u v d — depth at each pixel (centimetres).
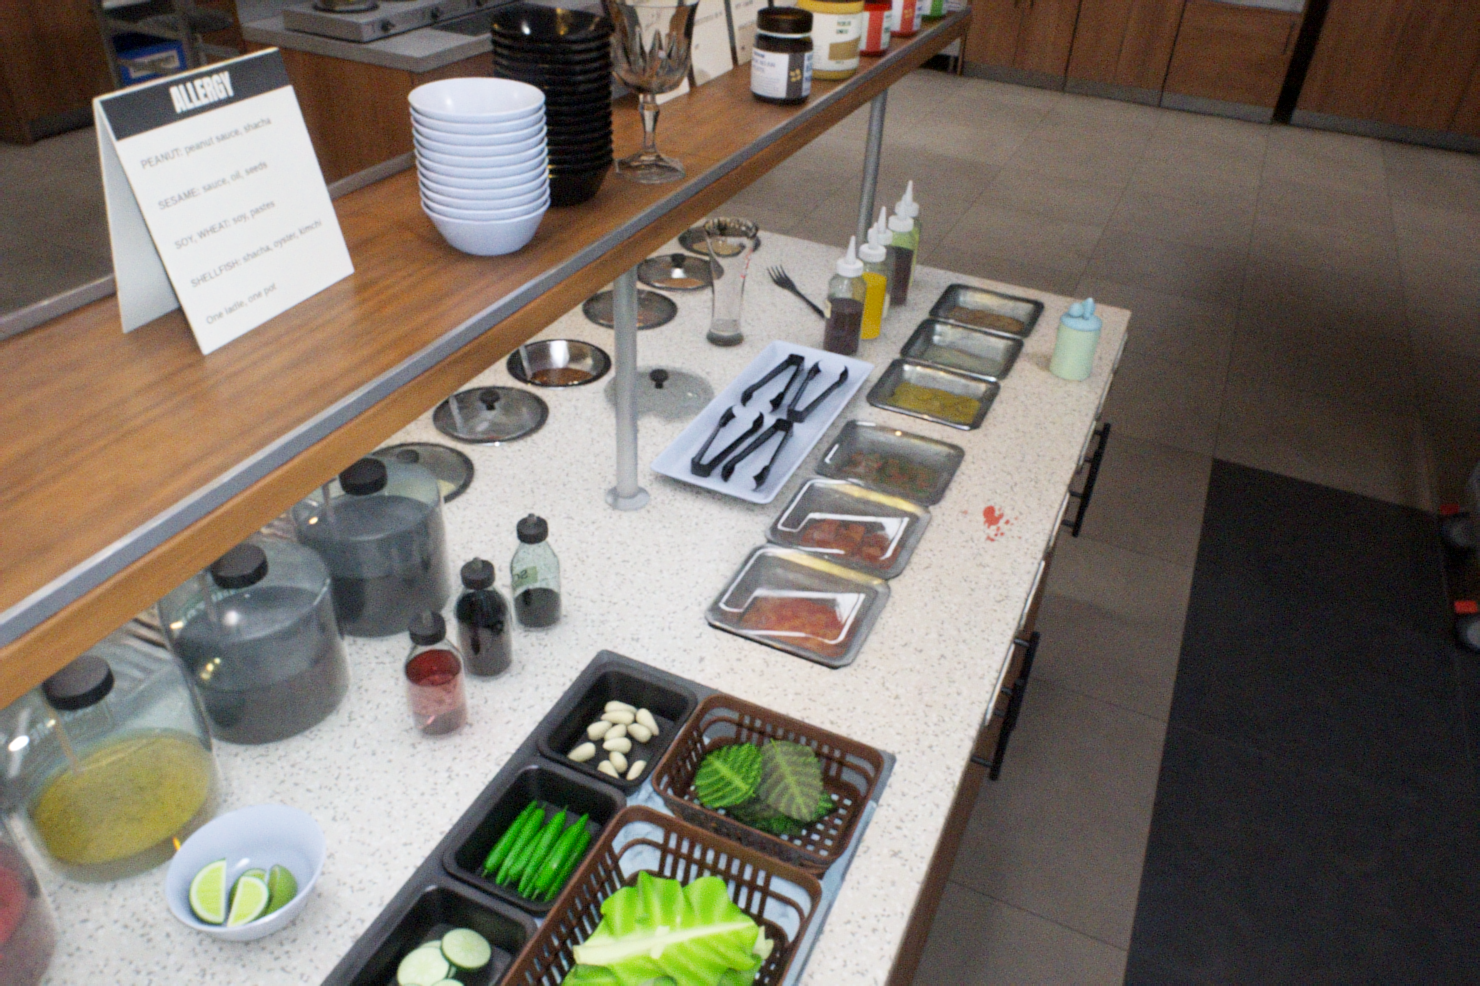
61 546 53.7
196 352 70.5
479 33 336.4
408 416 69.4
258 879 86.3
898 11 156.6
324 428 62.9
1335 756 228.9
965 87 672.0
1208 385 363.8
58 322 72.9
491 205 81.8
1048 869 201.8
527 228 85.1
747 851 91.6
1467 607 254.4
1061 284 427.3
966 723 108.5
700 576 125.2
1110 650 252.5
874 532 141.5
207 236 69.8
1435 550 292.4
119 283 69.8
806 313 184.6
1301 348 391.1
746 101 126.4
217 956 84.1
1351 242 483.3
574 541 129.4
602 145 93.1
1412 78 600.2
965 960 185.7
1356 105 617.5
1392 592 276.3
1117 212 499.4
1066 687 241.7
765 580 130.7
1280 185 544.9
